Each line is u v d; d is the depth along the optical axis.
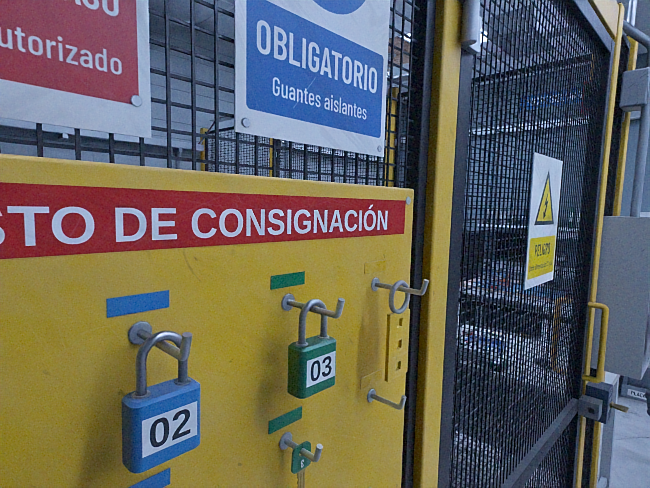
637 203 1.406
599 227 1.316
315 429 0.409
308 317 0.388
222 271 0.315
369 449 0.480
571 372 1.313
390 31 3.371
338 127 0.430
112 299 0.259
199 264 0.301
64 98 0.252
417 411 0.589
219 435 0.326
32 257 0.227
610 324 1.378
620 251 1.349
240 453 0.343
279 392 0.369
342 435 0.441
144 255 0.271
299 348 0.329
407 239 0.502
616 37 1.260
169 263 0.284
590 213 1.286
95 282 0.251
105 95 0.268
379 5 0.461
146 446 0.238
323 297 0.401
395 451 0.523
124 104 0.277
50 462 0.243
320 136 0.412
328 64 0.411
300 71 0.386
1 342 0.221
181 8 3.080
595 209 1.278
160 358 0.285
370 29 0.453
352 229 0.423
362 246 0.438
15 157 0.219
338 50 0.420
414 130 0.543
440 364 0.602
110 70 0.269
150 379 0.281
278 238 0.352
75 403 0.249
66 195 0.236
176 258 0.287
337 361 0.424
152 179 0.271
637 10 2.976
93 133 2.843
